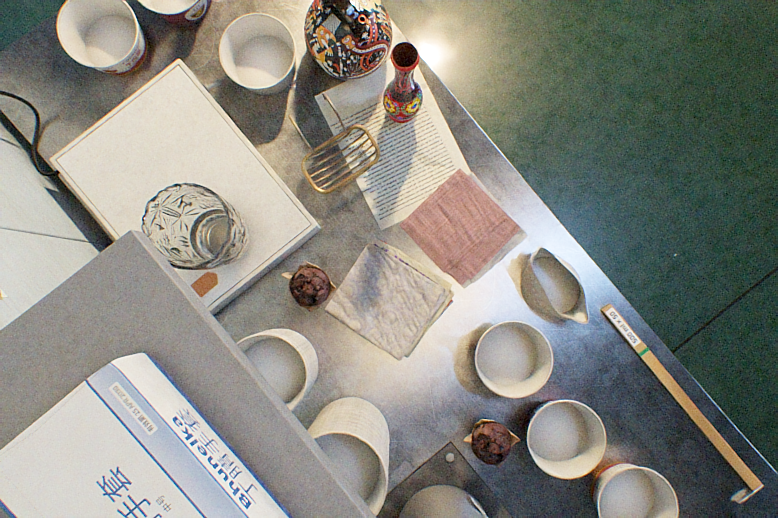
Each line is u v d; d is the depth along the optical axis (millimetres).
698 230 1913
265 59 1115
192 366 484
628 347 1102
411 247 1109
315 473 481
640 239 1912
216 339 484
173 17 1079
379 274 1094
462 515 945
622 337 1103
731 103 1928
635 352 1097
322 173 1114
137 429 417
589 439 1077
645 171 1920
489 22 1938
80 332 485
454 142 1116
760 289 1906
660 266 1909
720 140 1924
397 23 1937
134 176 1043
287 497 480
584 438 1090
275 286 1106
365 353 1101
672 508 1032
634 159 1921
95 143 1045
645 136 1924
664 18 1938
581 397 1099
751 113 1927
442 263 1103
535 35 1936
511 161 1921
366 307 1091
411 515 1004
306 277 1031
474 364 1101
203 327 485
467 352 1102
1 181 946
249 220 1040
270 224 1040
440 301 1092
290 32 1050
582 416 1091
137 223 1040
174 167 1043
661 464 1094
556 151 1922
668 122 1926
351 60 1019
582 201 1916
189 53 1122
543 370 1053
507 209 1111
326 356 1101
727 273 1908
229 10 1125
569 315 1085
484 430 1033
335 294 1099
